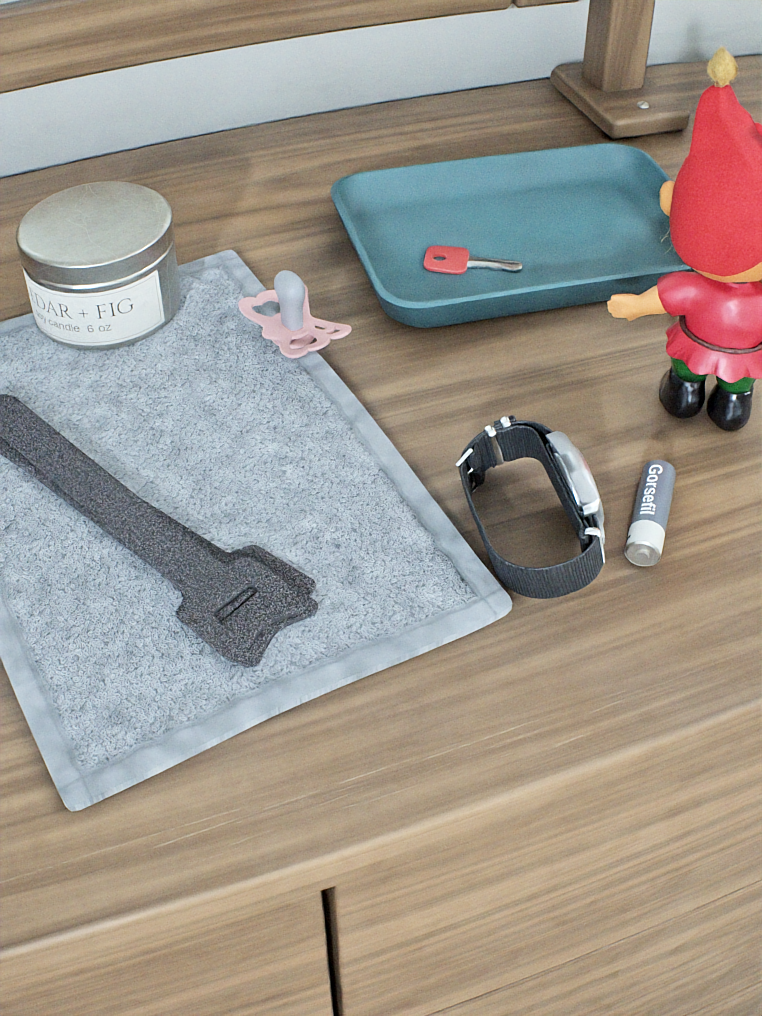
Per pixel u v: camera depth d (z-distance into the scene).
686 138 0.702
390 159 0.674
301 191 0.648
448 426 0.512
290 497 0.476
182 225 0.624
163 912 0.358
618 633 0.433
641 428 0.512
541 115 0.717
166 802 0.383
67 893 0.358
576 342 0.554
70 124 0.682
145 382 0.526
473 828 0.391
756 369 0.478
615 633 0.433
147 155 0.680
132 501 0.465
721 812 0.502
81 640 0.424
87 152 0.700
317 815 0.380
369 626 0.429
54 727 0.398
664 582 0.450
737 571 0.454
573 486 0.440
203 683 0.412
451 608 0.436
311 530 0.463
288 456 0.492
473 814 0.384
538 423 0.469
